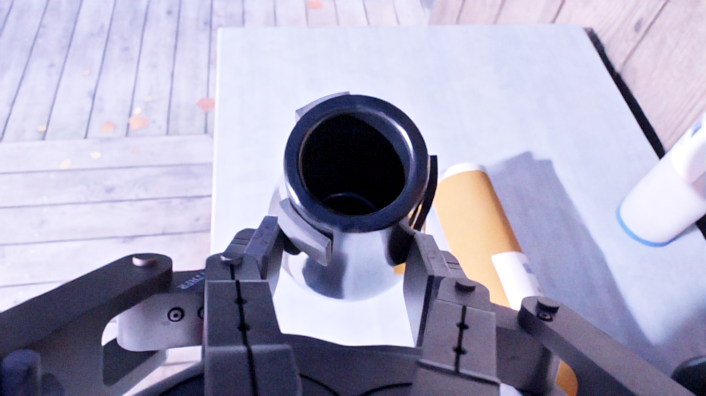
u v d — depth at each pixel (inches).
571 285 19.43
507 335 4.52
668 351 18.26
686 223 19.26
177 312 4.41
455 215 18.37
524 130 23.84
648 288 19.65
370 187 8.64
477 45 27.07
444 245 19.95
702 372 15.86
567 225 20.99
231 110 22.99
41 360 3.24
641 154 23.61
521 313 4.57
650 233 20.18
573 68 26.68
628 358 3.88
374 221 4.65
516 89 25.39
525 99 25.04
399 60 25.87
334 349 3.56
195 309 4.48
